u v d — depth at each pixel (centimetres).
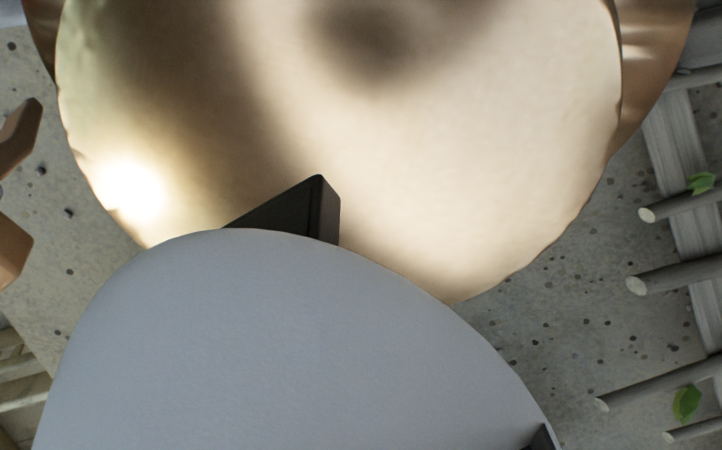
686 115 45.8
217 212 21.8
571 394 60.5
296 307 10.7
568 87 20.3
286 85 19.7
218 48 19.5
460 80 19.7
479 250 22.5
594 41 19.9
